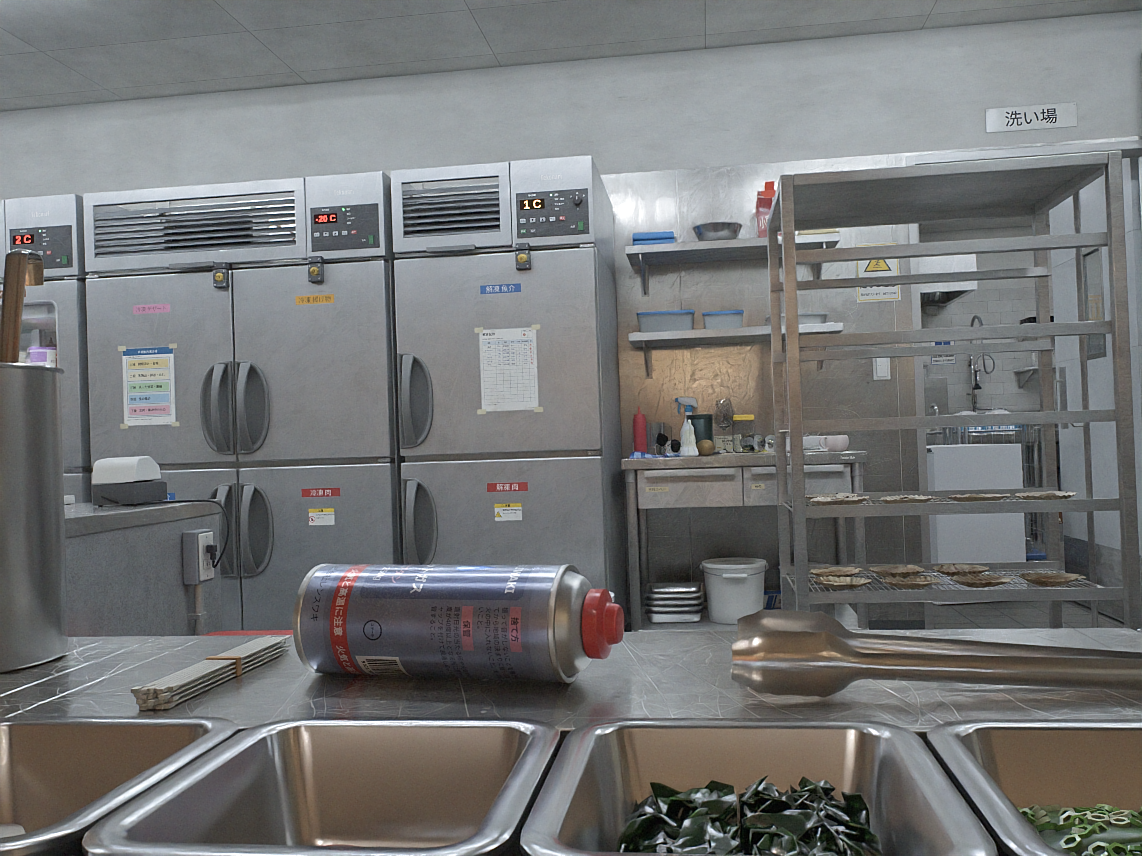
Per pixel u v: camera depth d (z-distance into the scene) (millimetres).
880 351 2419
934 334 2004
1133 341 4340
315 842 496
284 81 4576
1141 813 430
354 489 3686
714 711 519
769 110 4327
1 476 675
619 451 4254
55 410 721
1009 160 1963
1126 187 4352
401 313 3668
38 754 526
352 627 599
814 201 2255
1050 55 4169
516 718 504
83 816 387
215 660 639
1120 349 1931
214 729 503
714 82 4362
